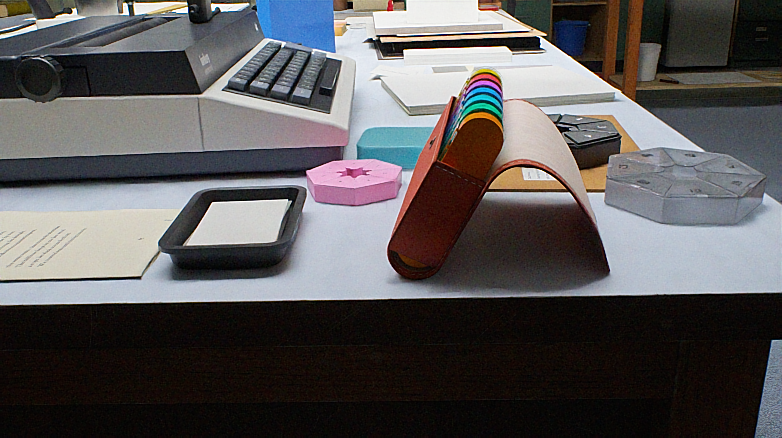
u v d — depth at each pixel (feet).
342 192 2.059
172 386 1.728
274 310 1.532
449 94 3.300
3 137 2.265
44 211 2.110
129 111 2.245
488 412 1.898
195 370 1.710
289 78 2.607
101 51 2.214
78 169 2.331
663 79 14.351
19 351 1.706
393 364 1.688
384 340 1.550
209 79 2.374
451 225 1.556
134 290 1.594
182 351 1.693
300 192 1.968
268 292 1.562
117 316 1.549
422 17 5.012
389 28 4.837
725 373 1.670
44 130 2.260
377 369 1.694
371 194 2.071
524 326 1.528
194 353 1.694
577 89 3.306
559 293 1.512
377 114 3.177
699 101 15.619
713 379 1.677
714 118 14.134
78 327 1.561
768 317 1.503
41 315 1.554
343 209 2.040
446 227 1.558
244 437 1.950
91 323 1.557
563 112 3.091
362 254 1.738
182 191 2.244
